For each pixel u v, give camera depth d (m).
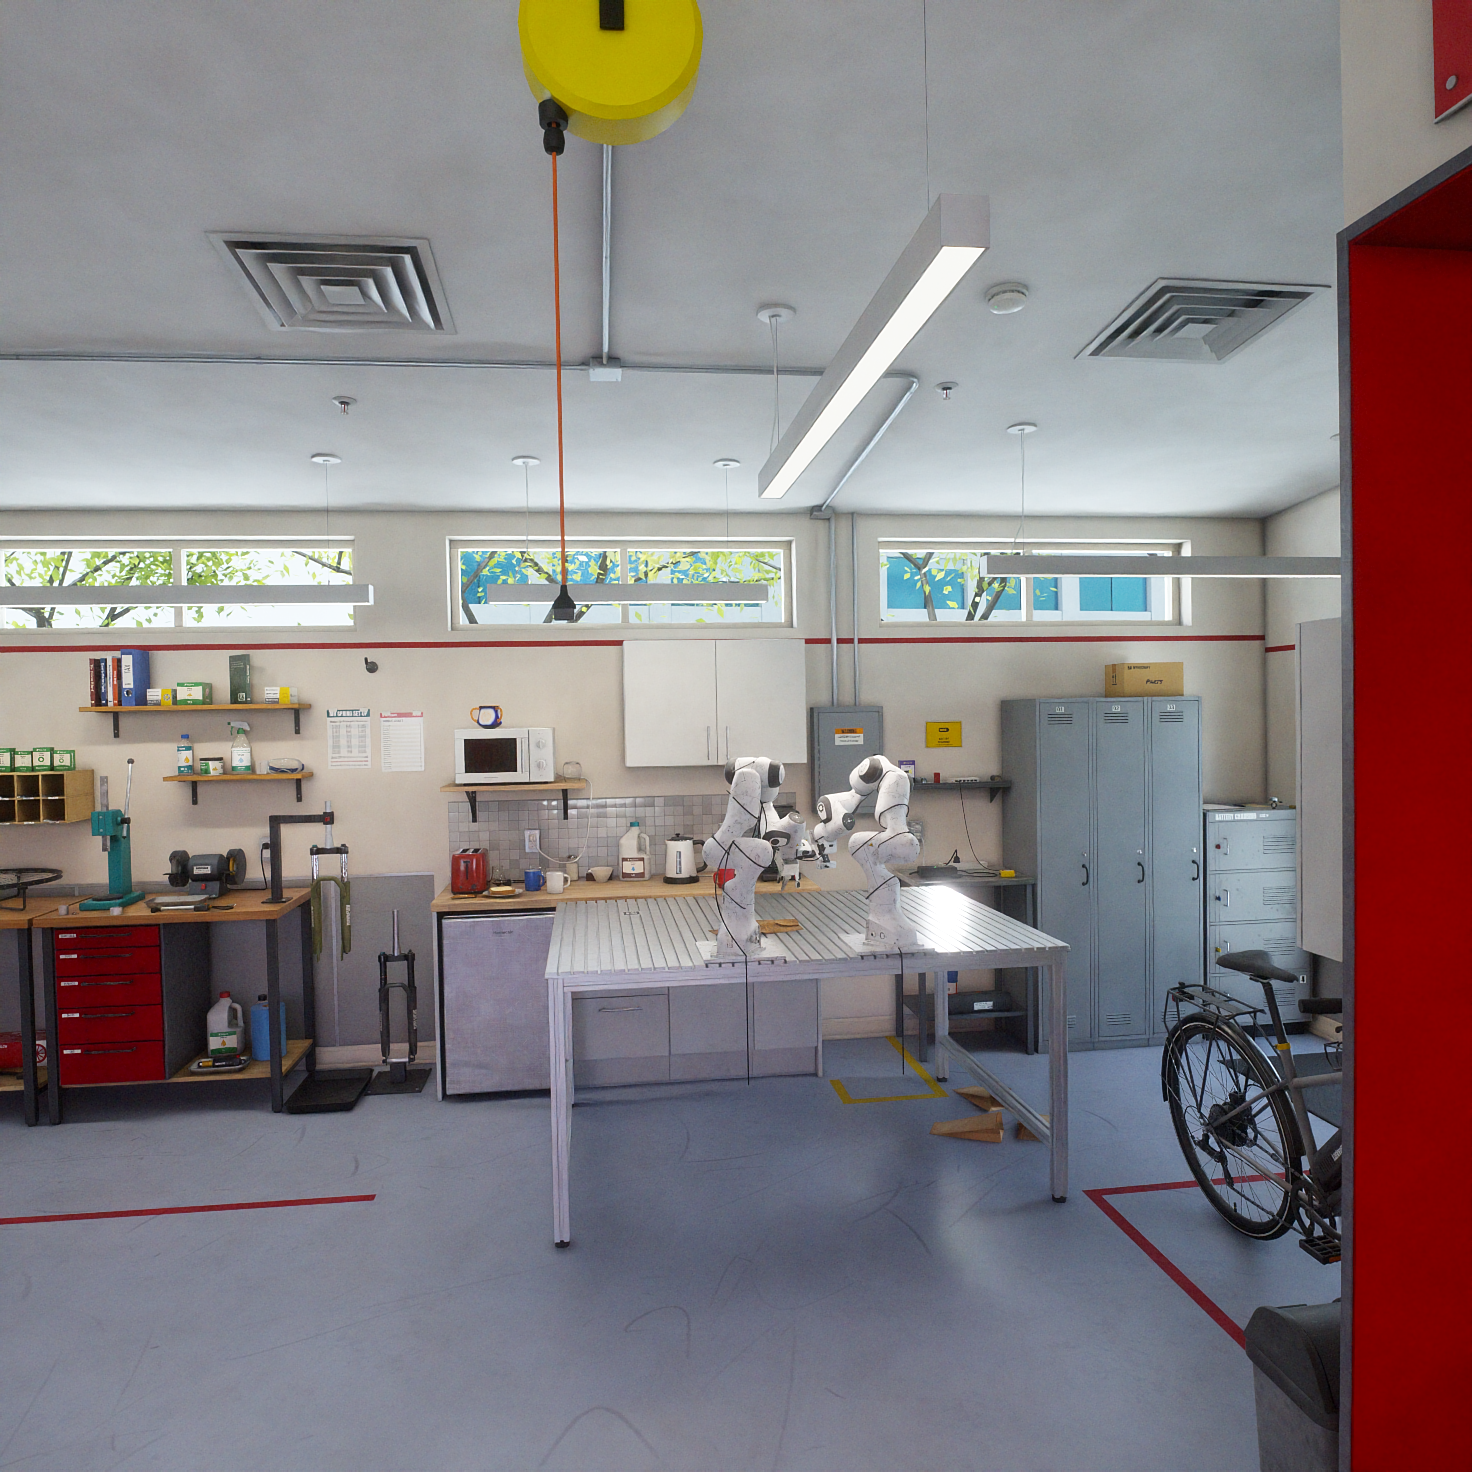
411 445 4.255
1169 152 2.422
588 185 2.496
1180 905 5.281
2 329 3.120
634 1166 3.992
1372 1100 1.593
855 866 5.535
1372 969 1.589
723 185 2.513
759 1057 4.967
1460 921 1.607
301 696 5.152
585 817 5.343
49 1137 4.340
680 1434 2.482
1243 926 5.331
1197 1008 5.304
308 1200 3.741
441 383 3.642
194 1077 4.584
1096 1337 2.836
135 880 5.067
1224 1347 2.774
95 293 2.927
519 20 1.694
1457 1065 1.611
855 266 2.919
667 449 4.400
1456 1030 1.610
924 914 4.198
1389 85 1.662
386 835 5.219
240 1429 2.516
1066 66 2.124
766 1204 3.661
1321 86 2.198
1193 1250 3.282
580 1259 3.307
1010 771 5.495
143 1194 3.801
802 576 5.467
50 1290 3.150
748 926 3.516
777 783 3.693
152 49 1.994
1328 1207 2.860
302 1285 3.171
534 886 4.927
